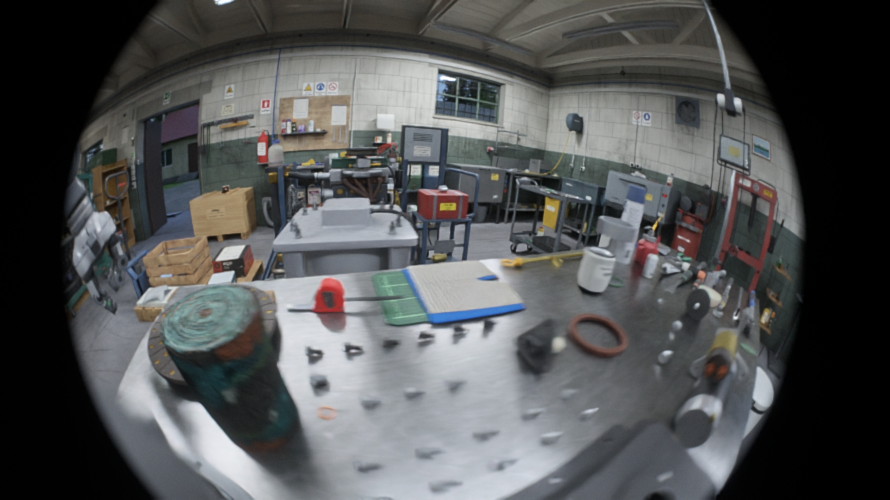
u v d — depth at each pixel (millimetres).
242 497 106
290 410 200
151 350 188
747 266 1379
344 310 409
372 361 313
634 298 486
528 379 294
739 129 1167
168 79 1807
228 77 2372
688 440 133
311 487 146
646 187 2401
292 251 674
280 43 2483
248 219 2962
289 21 2373
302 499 132
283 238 697
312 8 2330
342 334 354
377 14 2792
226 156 2847
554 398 262
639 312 432
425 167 3753
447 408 254
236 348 138
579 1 2101
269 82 2693
